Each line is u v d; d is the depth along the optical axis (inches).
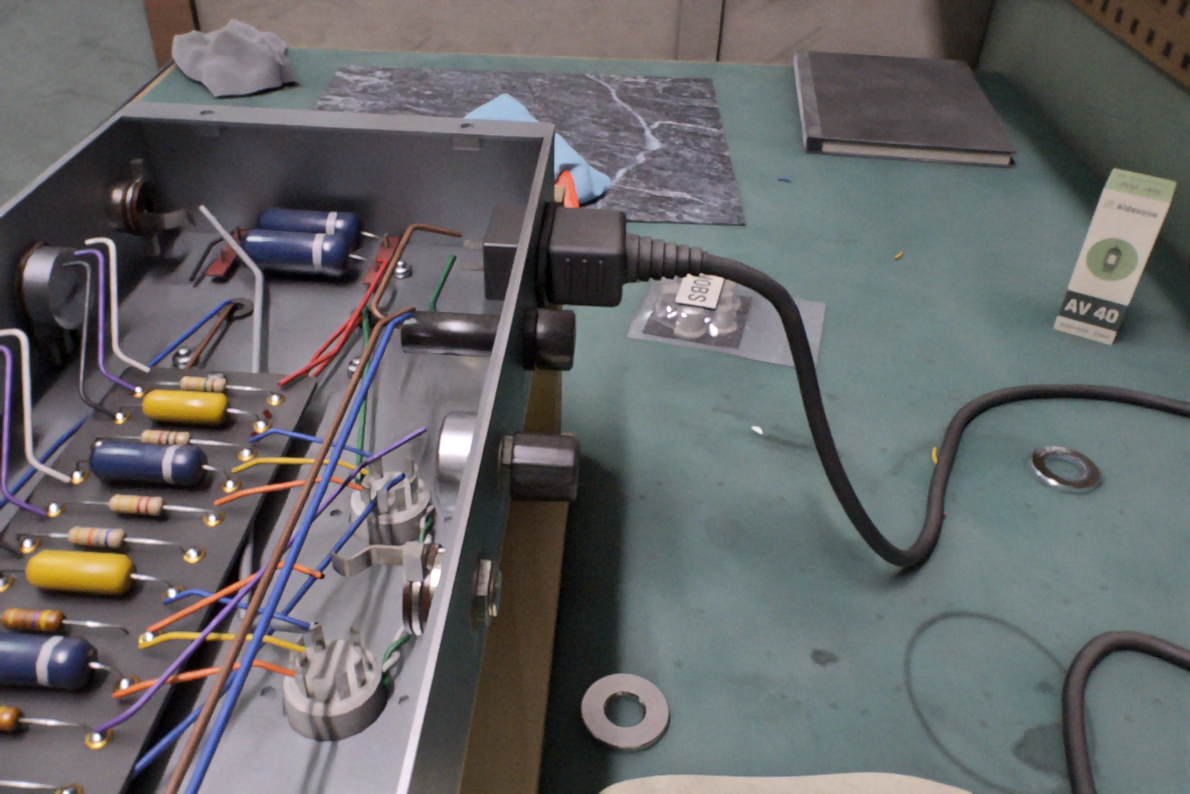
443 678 6.52
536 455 8.93
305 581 9.23
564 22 38.63
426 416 11.29
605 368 20.07
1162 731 13.49
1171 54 24.65
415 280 13.76
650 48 39.14
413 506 9.65
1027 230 25.62
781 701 13.69
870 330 21.51
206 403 10.18
